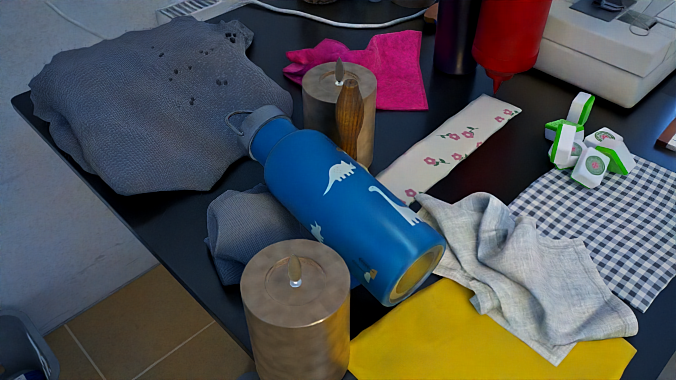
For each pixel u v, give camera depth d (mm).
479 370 467
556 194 616
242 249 500
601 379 460
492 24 662
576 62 738
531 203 605
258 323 390
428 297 519
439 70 798
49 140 685
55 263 1236
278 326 380
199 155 639
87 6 1007
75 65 647
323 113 580
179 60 702
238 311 509
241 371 1249
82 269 1297
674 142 672
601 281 529
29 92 758
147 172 596
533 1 629
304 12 924
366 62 744
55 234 1198
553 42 751
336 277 408
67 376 1241
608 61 707
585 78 740
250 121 527
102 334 1316
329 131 593
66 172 1143
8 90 983
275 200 541
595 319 488
